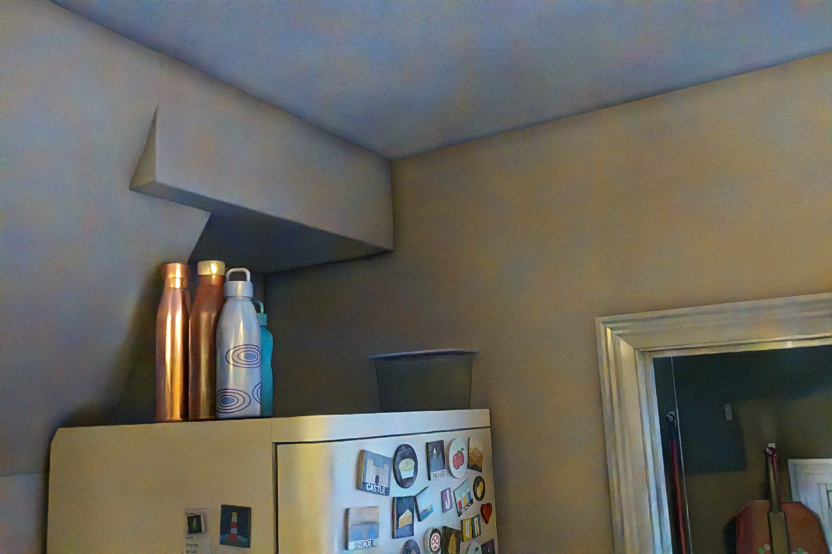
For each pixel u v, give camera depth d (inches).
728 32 50.79
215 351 50.28
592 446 59.86
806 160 54.29
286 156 59.88
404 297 70.96
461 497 56.03
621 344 59.24
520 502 62.43
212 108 53.44
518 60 53.48
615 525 57.33
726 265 56.27
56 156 44.97
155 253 54.00
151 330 57.48
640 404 58.30
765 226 55.18
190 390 50.24
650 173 60.14
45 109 43.34
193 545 46.96
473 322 66.80
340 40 49.49
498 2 45.74
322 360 75.15
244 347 48.13
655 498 57.99
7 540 53.98
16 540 54.53
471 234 68.02
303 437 43.64
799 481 83.68
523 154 66.27
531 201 65.30
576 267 62.41
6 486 54.41
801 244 53.78
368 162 70.14
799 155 54.58
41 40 42.49
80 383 55.02
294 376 76.78
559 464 61.09
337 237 65.44
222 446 46.75
